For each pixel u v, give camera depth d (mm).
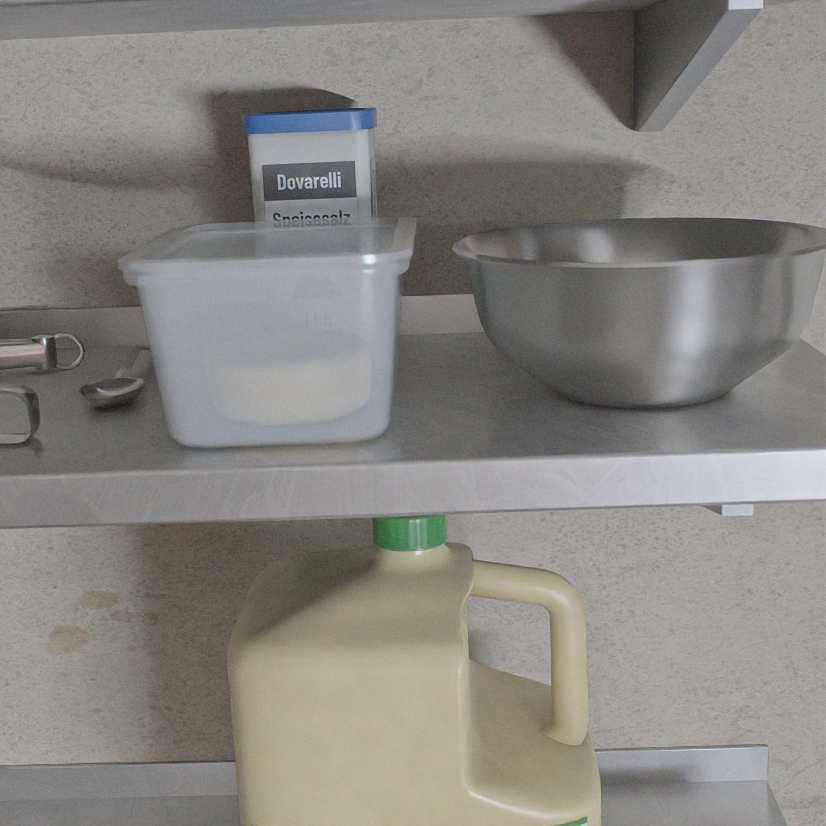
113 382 864
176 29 942
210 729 1121
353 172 898
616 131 996
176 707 1117
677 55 801
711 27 698
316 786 800
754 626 1088
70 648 1106
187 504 695
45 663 1110
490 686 939
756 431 714
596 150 999
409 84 991
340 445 722
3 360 937
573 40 981
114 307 1031
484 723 881
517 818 802
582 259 897
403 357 946
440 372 892
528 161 1002
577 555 1077
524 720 899
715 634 1090
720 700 1104
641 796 1098
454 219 1014
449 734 789
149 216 1019
